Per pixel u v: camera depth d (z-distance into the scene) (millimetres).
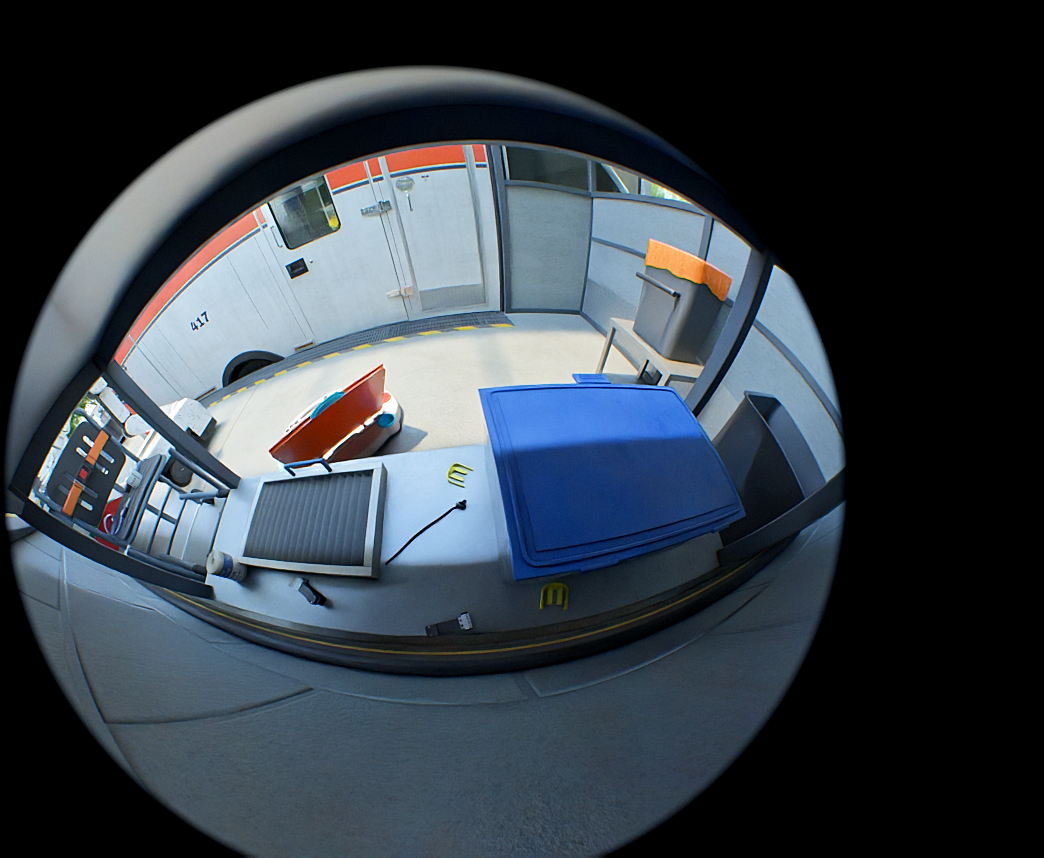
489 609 299
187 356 1457
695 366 480
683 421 213
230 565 349
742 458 218
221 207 71
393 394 1108
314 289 1271
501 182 611
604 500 193
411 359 1254
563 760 54
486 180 640
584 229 766
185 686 83
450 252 1112
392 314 1525
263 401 1405
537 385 287
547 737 82
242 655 225
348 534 375
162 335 1155
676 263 262
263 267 1026
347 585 352
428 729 116
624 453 212
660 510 171
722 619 117
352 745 87
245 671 170
